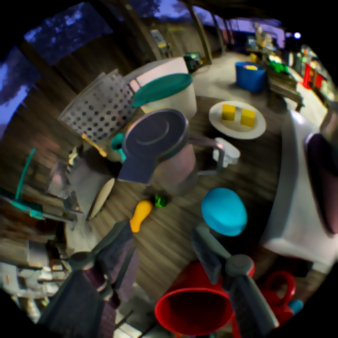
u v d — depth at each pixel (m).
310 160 0.058
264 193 0.143
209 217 0.129
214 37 2.443
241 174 0.175
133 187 0.256
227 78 1.564
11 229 0.574
